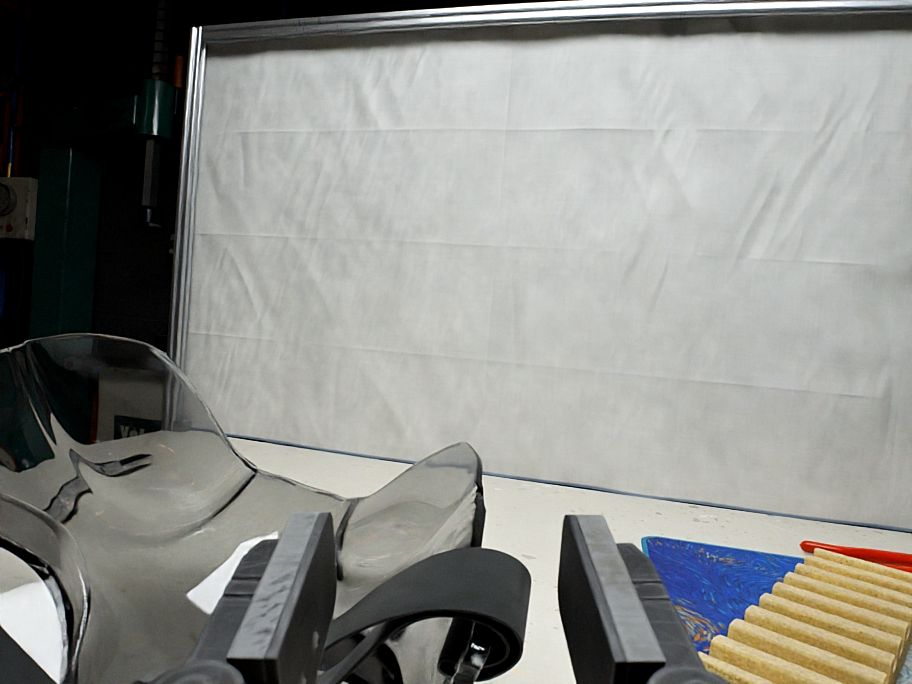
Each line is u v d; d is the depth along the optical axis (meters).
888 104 0.670
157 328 1.970
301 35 0.849
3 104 2.108
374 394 0.841
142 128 1.584
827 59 0.688
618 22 0.745
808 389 0.697
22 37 2.024
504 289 0.795
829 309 0.690
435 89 0.809
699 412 0.732
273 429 0.891
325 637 0.105
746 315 0.717
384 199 0.832
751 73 0.708
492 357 0.800
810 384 0.697
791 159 0.701
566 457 0.777
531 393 0.785
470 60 0.796
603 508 0.683
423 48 0.813
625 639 0.079
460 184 0.803
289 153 0.871
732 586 0.477
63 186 1.801
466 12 0.774
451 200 0.807
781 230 0.705
